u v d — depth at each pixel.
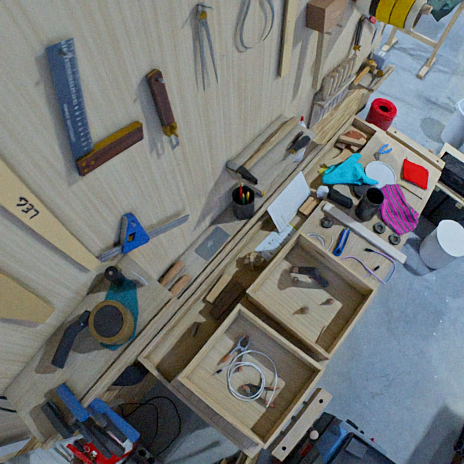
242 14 0.574
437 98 3.283
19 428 0.841
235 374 1.353
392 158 1.803
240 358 1.380
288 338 1.422
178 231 0.993
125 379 1.242
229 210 1.190
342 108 1.662
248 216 1.161
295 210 1.713
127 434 0.741
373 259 1.559
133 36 0.423
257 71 0.770
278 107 1.011
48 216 0.501
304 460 1.628
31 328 0.644
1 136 0.352
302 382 1.334
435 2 2.831
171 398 2.133
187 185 0.864
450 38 3.829
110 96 0.470
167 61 0.516
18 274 0.525
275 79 0.872
